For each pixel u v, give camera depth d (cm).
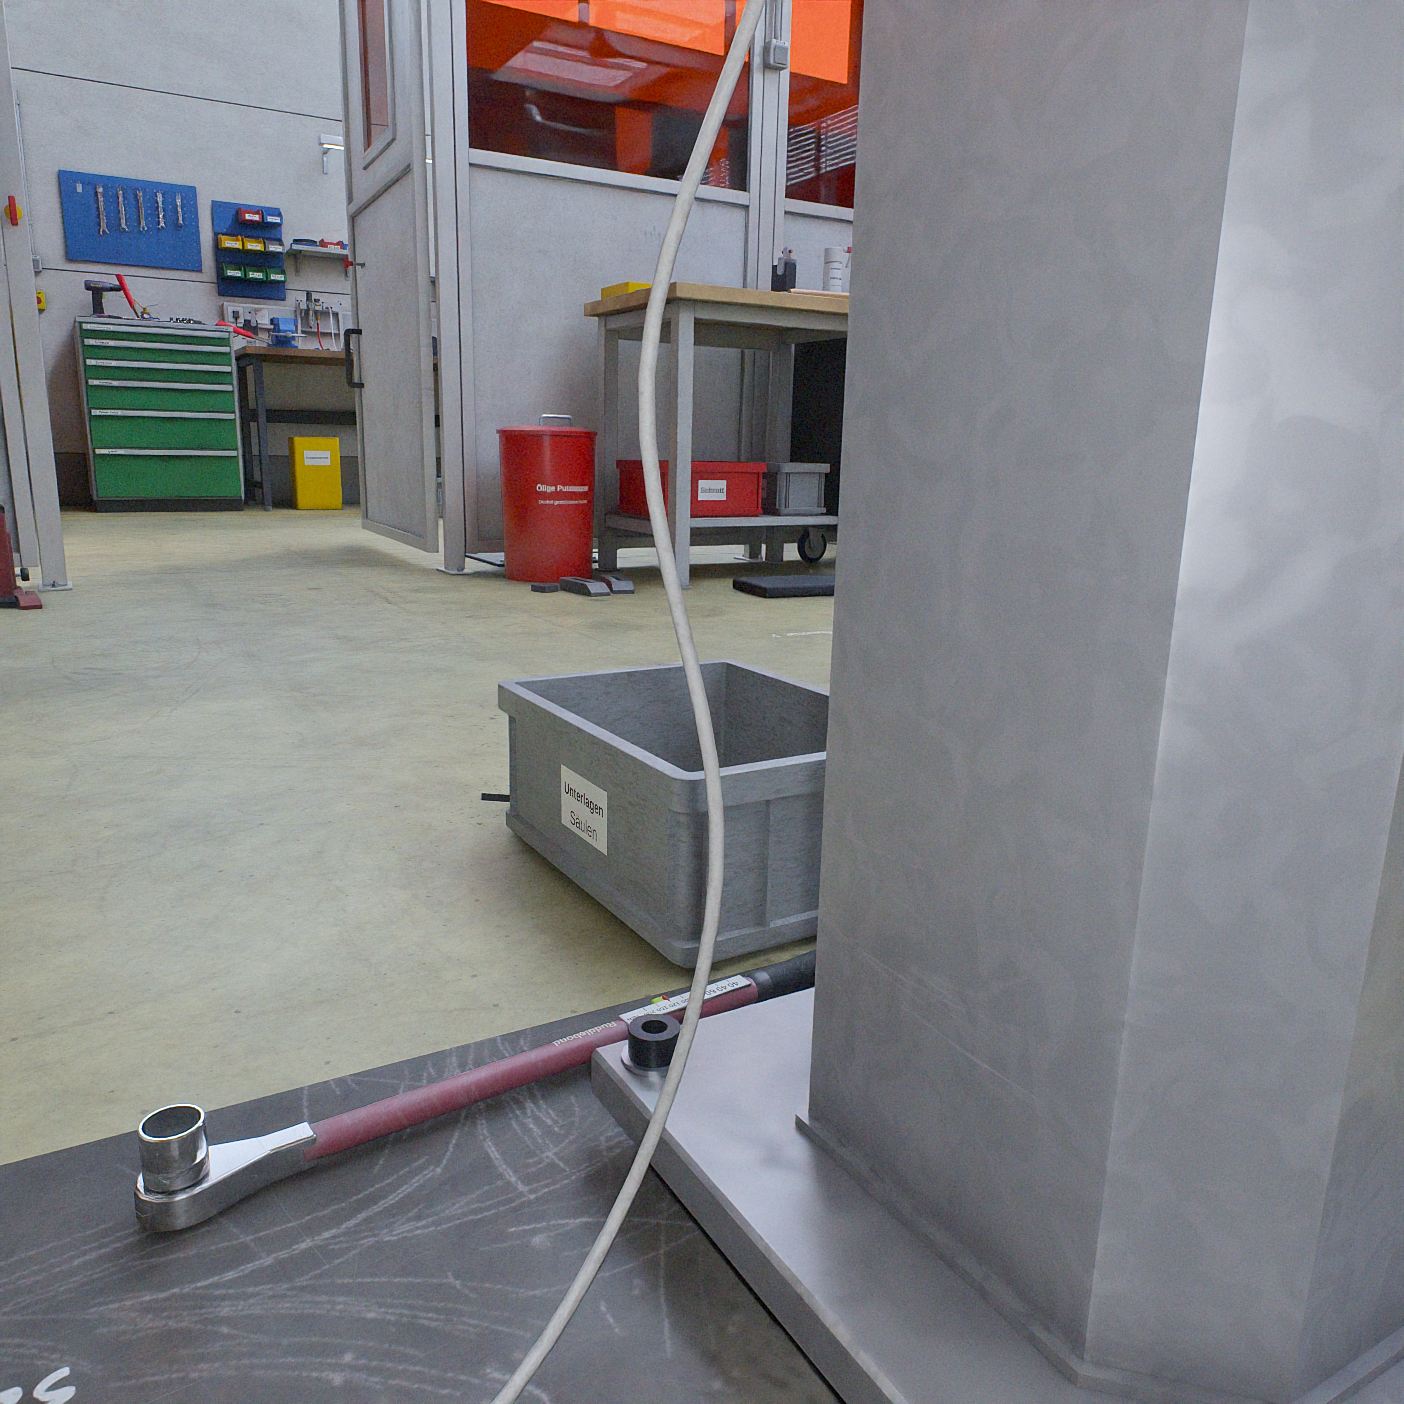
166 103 614.2
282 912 98.1
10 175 273.8
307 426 686.7
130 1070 73.3
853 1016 52.2
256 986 84.8
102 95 598.7
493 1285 52.7
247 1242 55.1
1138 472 35.6
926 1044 47.7
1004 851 42.5
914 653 45.9
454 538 350.2
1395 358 31.8
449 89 321.5
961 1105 46.1
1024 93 38.1
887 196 44.7
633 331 352.5
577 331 358.3
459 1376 47.5
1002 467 40.7
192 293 639.9
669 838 86.8
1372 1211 39.8
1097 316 36.4
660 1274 53.6
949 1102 46.7
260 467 617.0
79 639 225.1
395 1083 69.0
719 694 129.7
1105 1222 40.0
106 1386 46.6
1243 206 32.0
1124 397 35.8
